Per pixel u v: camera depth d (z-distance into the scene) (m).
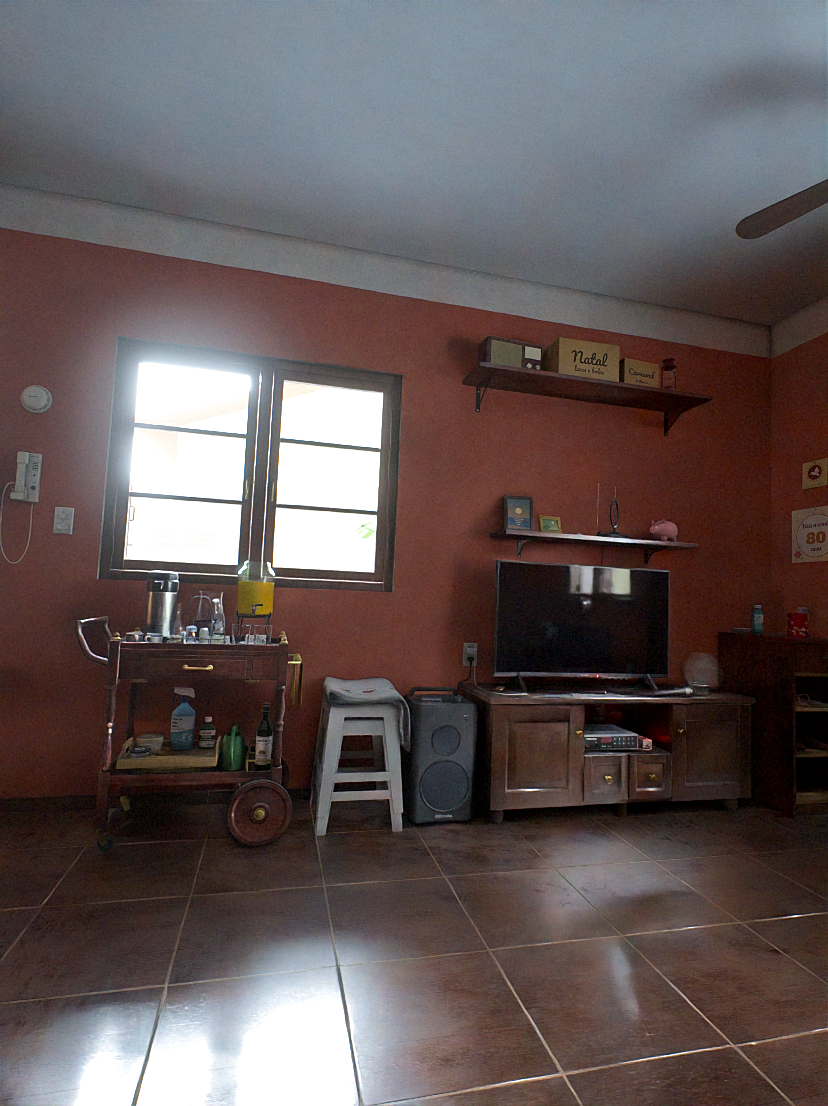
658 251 2.815
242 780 2.202
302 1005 1.345
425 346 2.953
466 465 2.967
